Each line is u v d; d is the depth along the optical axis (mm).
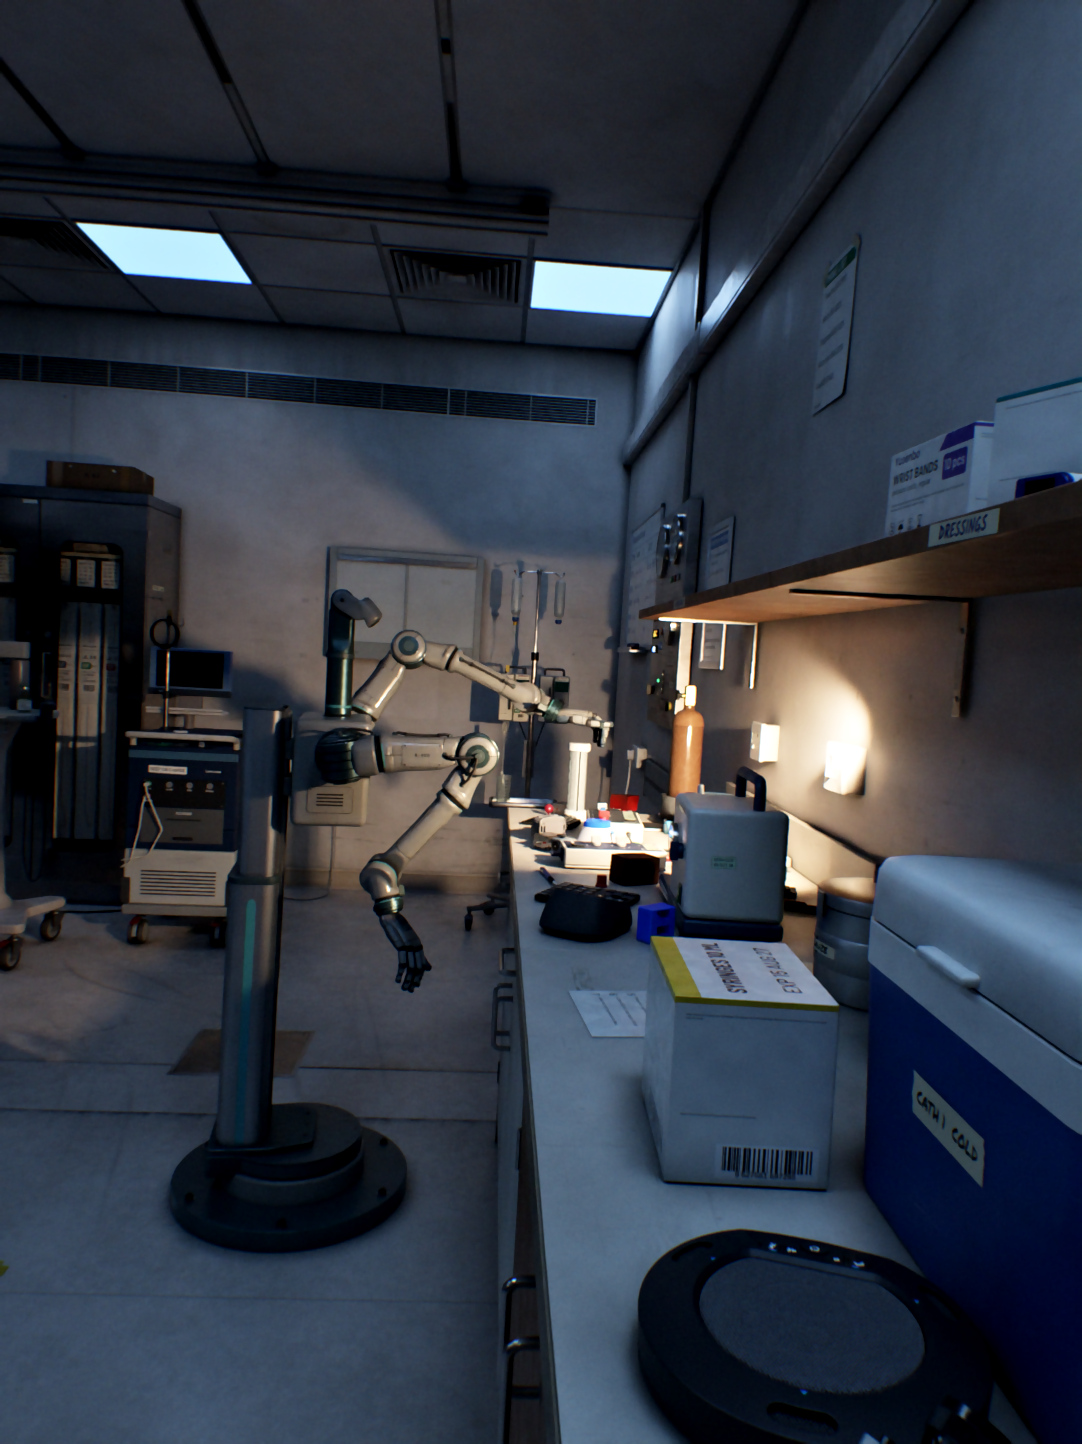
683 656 3446
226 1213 2295
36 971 3961
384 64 2866
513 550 5420
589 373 5382
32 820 4890
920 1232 730
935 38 1667
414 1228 2361
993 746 1374
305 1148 2408
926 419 1654
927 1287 651
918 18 1652
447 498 5383
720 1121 826
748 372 2891
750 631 2683
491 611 5436
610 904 1519
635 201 3632
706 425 3445
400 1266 2215
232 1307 2048
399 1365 1910
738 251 3118
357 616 2398
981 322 1483
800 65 2532
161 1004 3680
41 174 3495
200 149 3433
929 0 1611
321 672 5407
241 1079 2362
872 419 1895
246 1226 2249
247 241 4215
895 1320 614
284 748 2379
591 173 3442
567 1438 555
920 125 1749
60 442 5257
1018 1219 598
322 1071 3181
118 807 4898
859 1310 627
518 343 5337
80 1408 1761
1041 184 1333
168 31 2766
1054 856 1216
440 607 5338
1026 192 1371
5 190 3556
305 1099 2985
